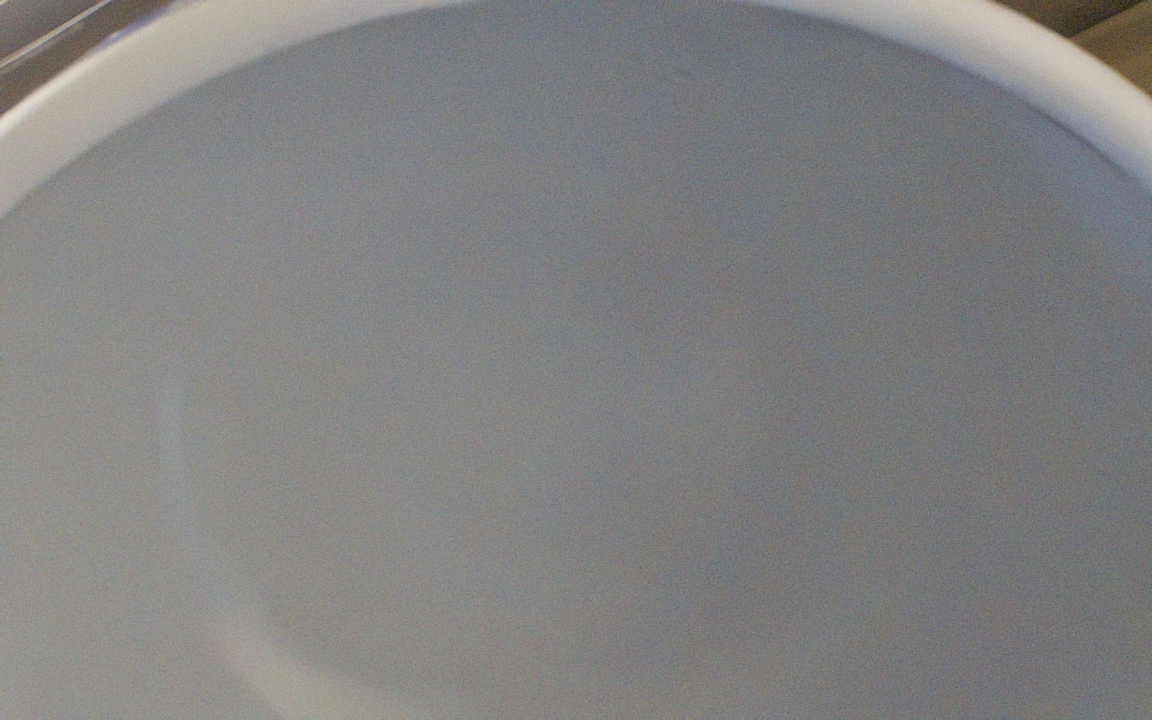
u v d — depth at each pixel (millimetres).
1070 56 102
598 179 152
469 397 156
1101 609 142
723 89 145
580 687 165
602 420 158
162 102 98
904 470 157
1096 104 103
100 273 143
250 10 97
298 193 149
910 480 156
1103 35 374
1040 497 147
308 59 138
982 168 133
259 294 152
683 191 152
